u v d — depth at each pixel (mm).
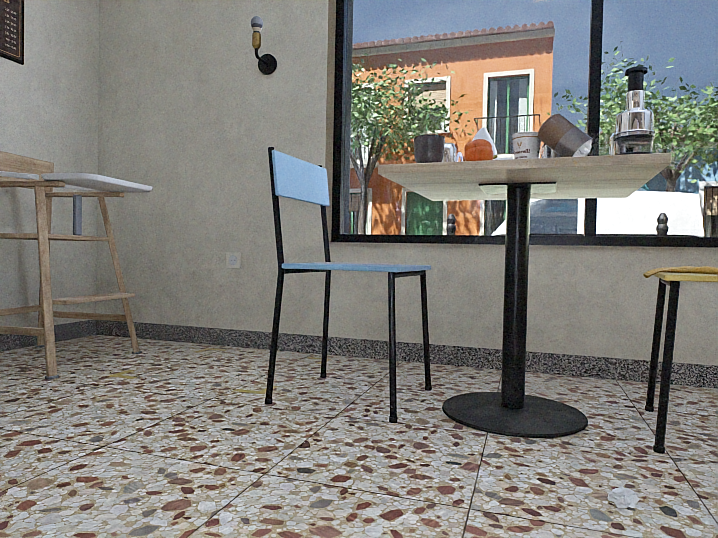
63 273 2755
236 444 1326
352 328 2487
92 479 1107
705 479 1174
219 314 2717
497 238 2367
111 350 2522
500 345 2274
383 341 2440
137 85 2858
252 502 1021
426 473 1174
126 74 2880
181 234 2783
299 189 1817
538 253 2219
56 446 1287
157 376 2023
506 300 1612
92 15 2889
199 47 2730
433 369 2253
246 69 2645
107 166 2931
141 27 2844
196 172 2748
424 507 1015
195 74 2740
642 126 1238
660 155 1178
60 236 2111
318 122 2526
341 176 2610
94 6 2901
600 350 2149
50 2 2637
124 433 1388
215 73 2702
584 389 1962
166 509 986
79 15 2807
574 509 1020
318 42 2520
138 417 1523
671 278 1323
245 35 2644
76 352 2455
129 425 1452
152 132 2832
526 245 1595
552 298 2204
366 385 1953
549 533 929
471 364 2314
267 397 1683
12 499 1012
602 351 2146
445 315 2347
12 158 2238
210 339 2736
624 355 2121
